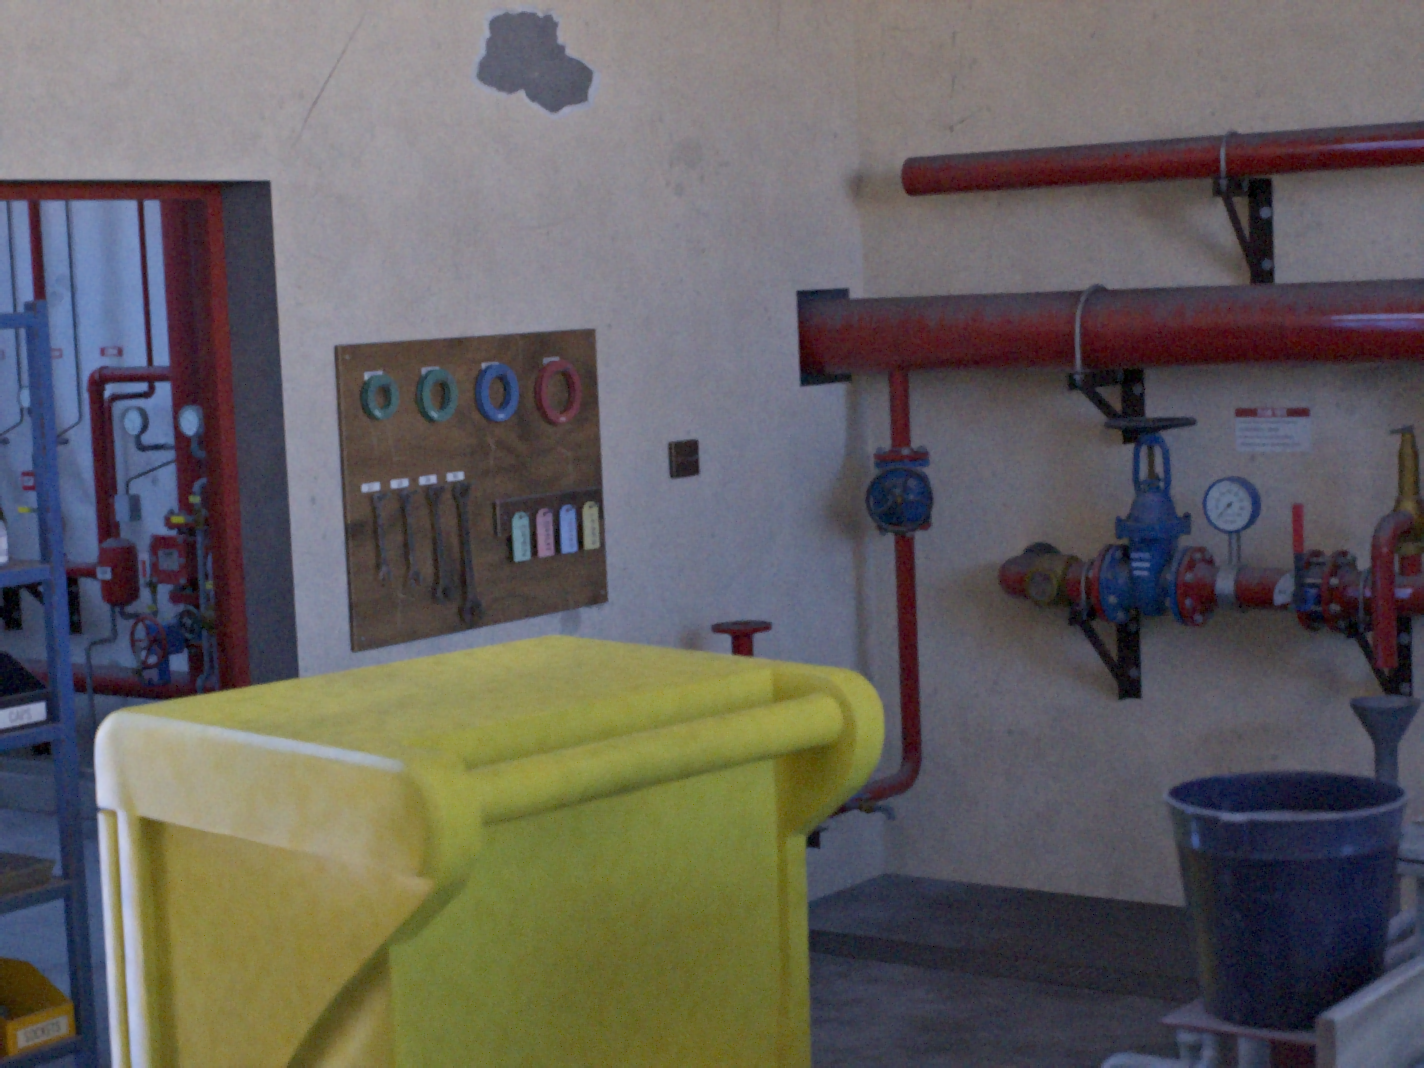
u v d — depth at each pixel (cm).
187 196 601.7
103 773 350.1
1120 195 746.7
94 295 1001.4
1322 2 705.9
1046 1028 642.8
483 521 659.2
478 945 330.6
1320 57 707.9
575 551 688.7
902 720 778.1
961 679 793.8
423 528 641.5
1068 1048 625.6
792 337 770.2
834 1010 666.8
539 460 676.2
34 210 981.4
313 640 614.8
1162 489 723.2
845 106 790.0
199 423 924.6
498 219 664.2
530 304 674.9
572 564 687.9
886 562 805.2
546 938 339.1
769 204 759.3
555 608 682.7
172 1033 347.9
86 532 1017.8
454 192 650.7
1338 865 262.6
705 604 738.5
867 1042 637.8
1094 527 762.3
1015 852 788.9
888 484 757.3
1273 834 262.0
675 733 338.8
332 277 617.2
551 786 321.1
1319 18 706.9
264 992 332.9
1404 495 681.0
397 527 634.1
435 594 645.5
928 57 778.6
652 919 353.0
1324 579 688.3
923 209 784.9
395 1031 318.9
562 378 682.9
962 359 747.4
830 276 785.5
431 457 643.3
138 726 343.8
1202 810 266.0
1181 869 273.5
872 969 704.4
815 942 735.1
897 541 772.6
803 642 778.2
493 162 662.2
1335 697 724.1
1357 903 264.5
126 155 566.0
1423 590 677.7
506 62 665.1
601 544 697.4
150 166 571.5
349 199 621.1
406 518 633.3
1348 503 716.2
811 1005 672.2
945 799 801.5
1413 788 713.6
